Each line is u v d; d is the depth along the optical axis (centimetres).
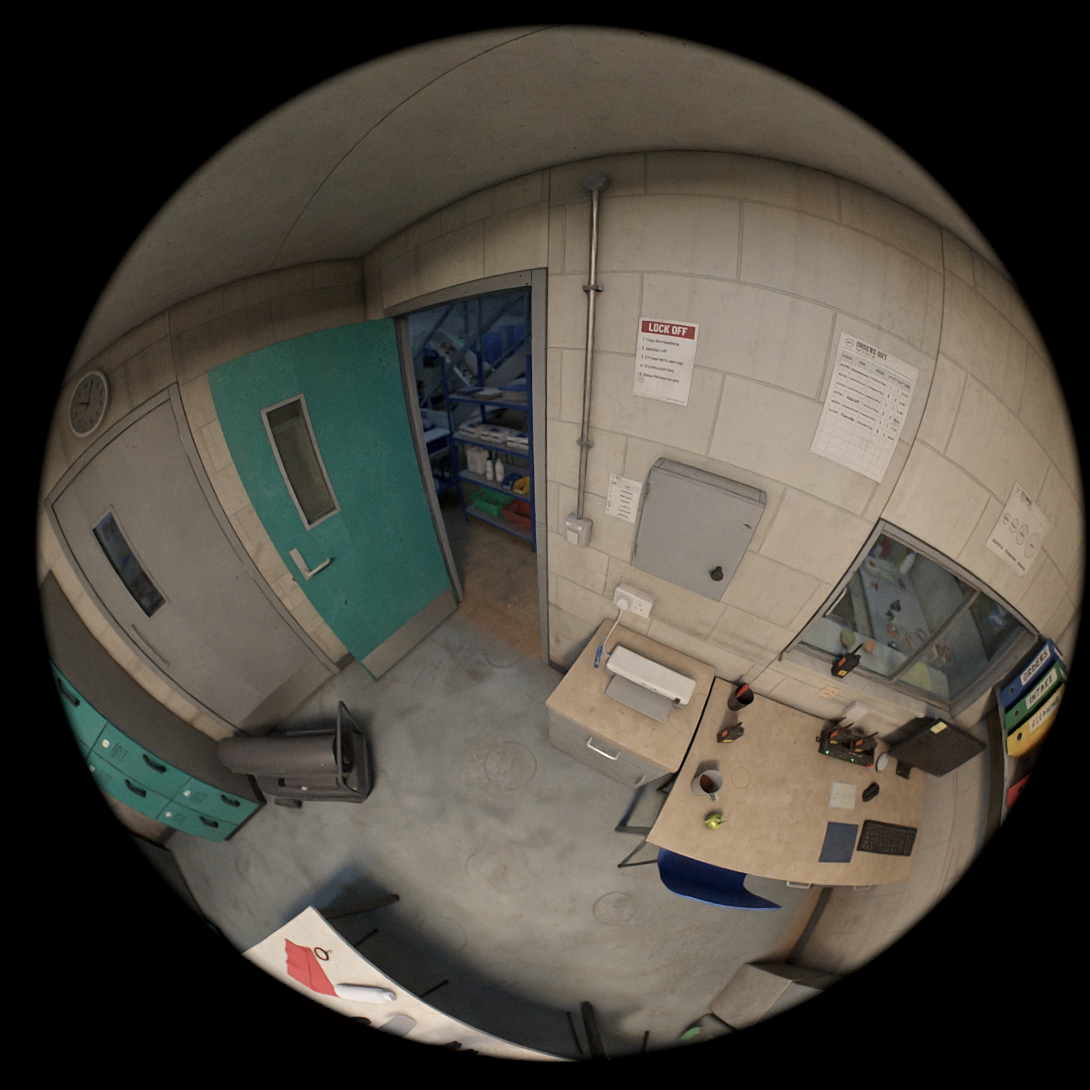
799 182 18.2
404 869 82.1
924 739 42.6
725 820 63.8
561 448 95.9
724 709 97.2
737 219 33.5
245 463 73.6
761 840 54.6
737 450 66.0
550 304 69.3
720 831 61.0
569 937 60.2
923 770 41.3
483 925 63.3
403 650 186.1
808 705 89.5
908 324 24.0
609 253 53.2
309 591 115.8
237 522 93.3
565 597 138.7
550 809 120.1
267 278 56.7
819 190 16.8
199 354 48.3
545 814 117.8
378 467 130.0
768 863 46.7
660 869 64.7
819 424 50.4
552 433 94.5
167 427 47.7
